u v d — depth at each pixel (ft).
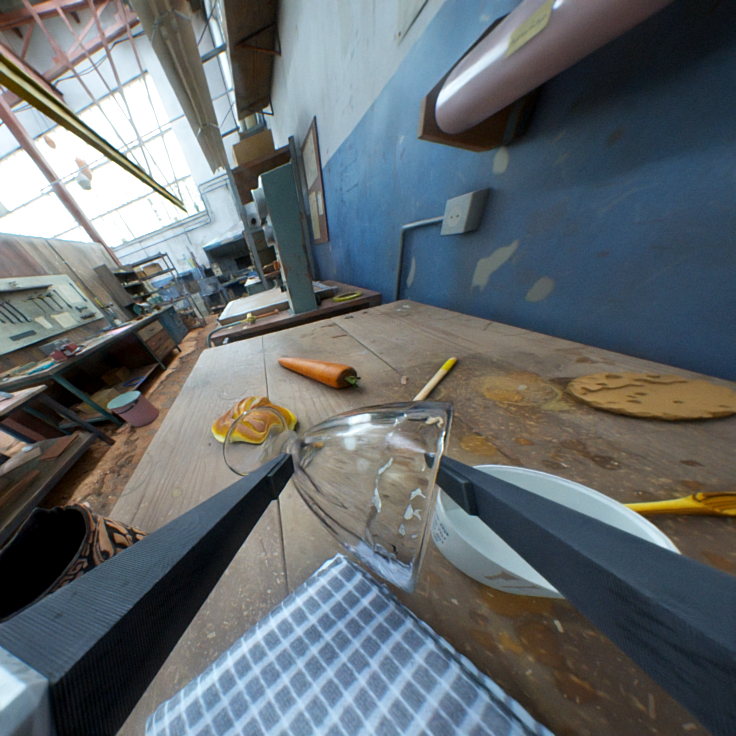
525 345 1.302
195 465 1.231
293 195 2.380
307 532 0.786
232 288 21.920
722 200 0.798
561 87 1.069
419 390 1.232
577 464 0.730
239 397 1.732
